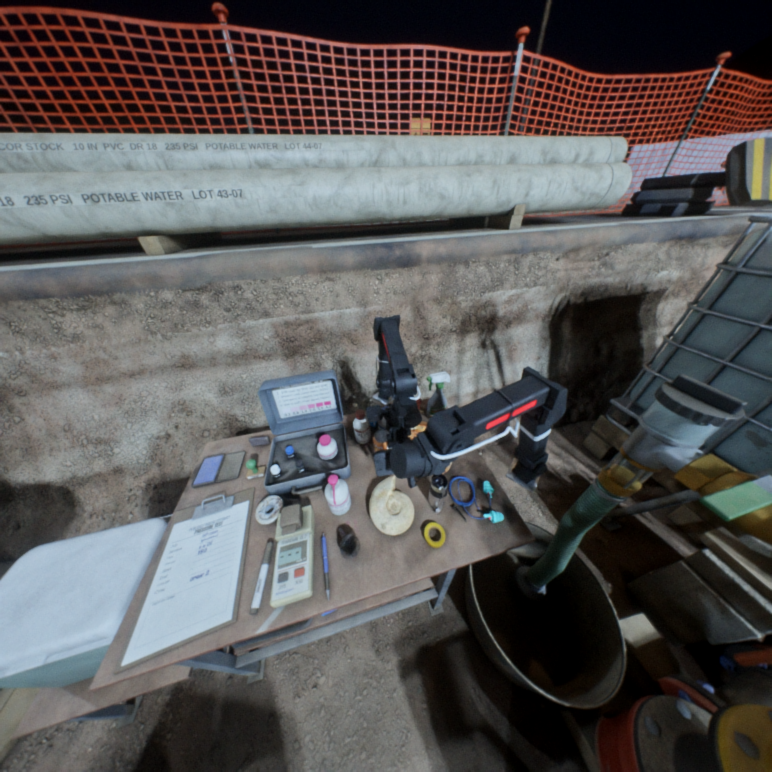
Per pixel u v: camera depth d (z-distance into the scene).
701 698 0.652
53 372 1.171
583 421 1.901
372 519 0.657
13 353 1.106
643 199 2.120
